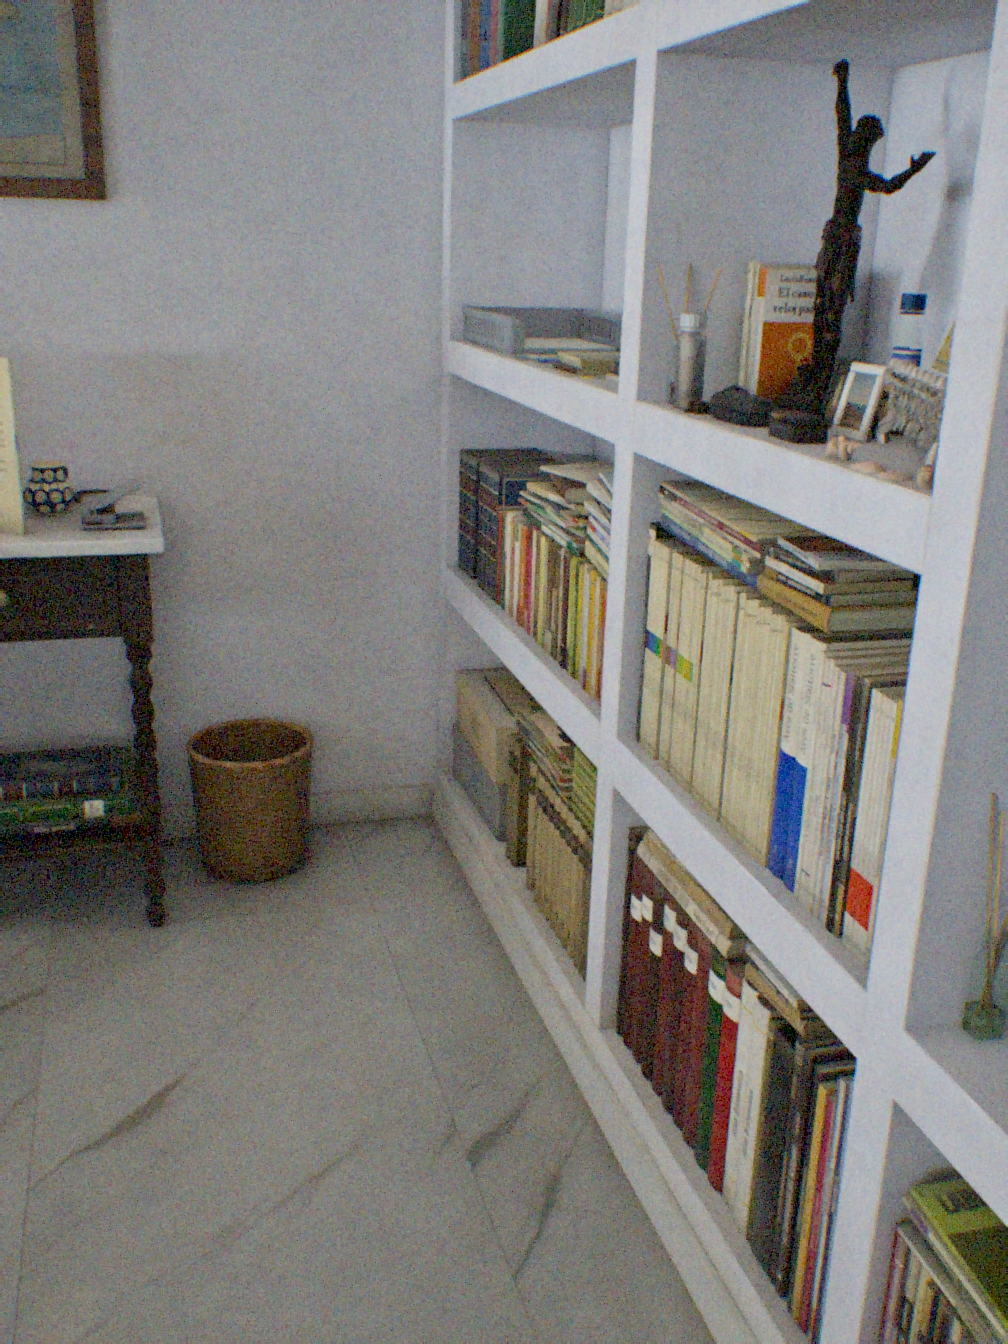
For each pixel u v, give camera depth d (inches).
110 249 95.95
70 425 99.01
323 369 102.87
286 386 102.50
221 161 96.15
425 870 106.99
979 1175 41.38
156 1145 73.80
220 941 95.30
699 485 64.88
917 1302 46.80
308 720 111.73
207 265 98.13
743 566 57.01
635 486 66.90
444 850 110.60
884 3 47.15
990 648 41.13
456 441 105.02
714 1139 63.80
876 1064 46.97
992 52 37.45
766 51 59.35
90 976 90.32
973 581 40.16
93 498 90.07
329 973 91.59
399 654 112.13
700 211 63.34
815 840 52.13
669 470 67.14
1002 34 36.98
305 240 99.49
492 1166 72.95
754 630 56.17
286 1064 81.38
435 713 114.79
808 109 63.23
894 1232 48.22
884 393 55.53
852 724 48.87
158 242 96.70
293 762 102.07
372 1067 81.34
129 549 85.55
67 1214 68.43
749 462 53.79
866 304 67.27
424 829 114.43
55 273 95.44
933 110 61.00
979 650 41.04
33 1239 66.67
